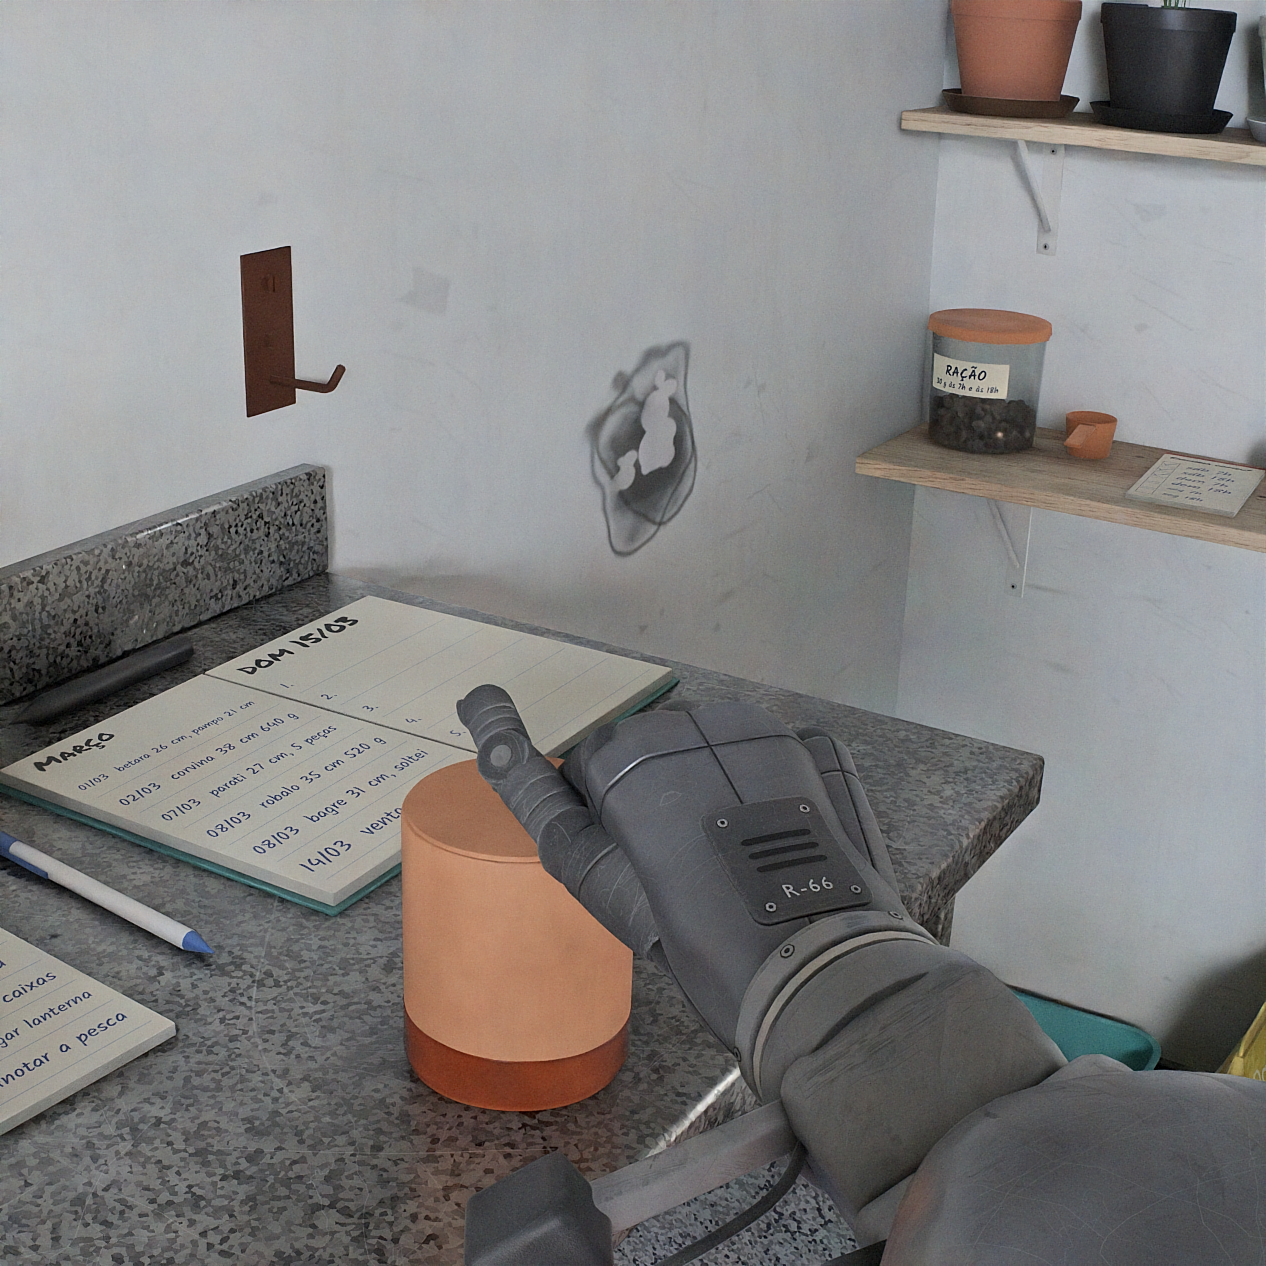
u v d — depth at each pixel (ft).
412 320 3.943
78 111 3.040
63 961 2.342
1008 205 6.080
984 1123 0.682
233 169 3.385
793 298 5.458
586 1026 2.028
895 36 5.682
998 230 6.130
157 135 3.205
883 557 6.507
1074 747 6.548
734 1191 3.567
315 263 3.639
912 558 6.719
